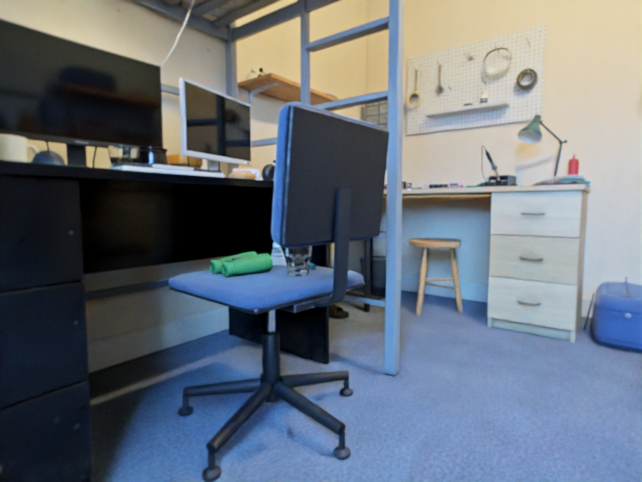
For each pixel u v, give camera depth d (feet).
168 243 5.209
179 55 5.725
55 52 3.515
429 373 4.877
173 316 5.858
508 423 3.754
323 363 5.177
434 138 9.021
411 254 9.574
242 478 2.993
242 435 3.552
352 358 5.366
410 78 9.203
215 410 3.987
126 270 5.249
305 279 3.427
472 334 6.367
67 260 2.566
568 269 5.913
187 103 4.421
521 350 5.656
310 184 2.788
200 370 4.963
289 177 2.620
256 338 5.964
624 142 6.921
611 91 6.987
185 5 5.767
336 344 5.914
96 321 4.972
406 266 9.679
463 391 4.399
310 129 2.699
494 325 6.755
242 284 3.195
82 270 2.642
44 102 3.469
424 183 9.245
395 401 4.175
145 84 4.127
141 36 5.261
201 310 6.262
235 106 5.207
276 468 3.105
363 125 3.157
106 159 4.972
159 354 5.499
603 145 7.102
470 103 8.178
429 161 9.133
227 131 5.076
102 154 4.931
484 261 8.520
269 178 4.713
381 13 9.627
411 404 4.111
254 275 3.614
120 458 3.242
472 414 3.913
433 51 8.895
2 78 3.253
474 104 8.355
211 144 4.808
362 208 3.330
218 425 3.714
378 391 4.402
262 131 7.151
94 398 4.248
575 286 5.873
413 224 9.489
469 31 8.386
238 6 5.488
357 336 6.280
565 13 7.330
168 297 5.776
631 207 6.921
